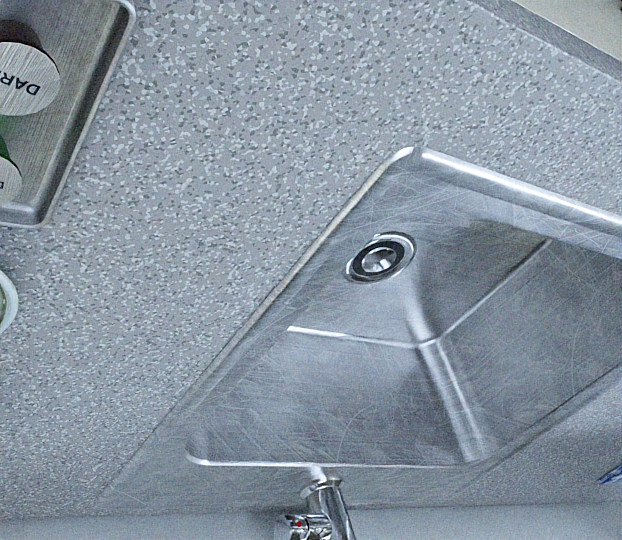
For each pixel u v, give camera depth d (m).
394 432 0.918
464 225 0.849
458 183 0.506
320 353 0.925
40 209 0.420
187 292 0.525
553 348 0.899
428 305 0.964
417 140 0.468
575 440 0.994
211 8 0.359
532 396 0.914
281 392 0.852
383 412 0.928
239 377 0.629
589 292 0.870
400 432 0.924
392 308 0.946
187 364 0.597
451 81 0.437
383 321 0.965
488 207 0.537
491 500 1.103
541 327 0.914
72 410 0.604
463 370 0.999
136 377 0.591
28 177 0.404
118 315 0.524
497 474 1.017
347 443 0.864
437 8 0.394
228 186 0.454
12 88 0.327
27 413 0.590
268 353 0.876
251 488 0.821
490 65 0.435
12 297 0.444
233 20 0.367
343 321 0.939
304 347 0.915
